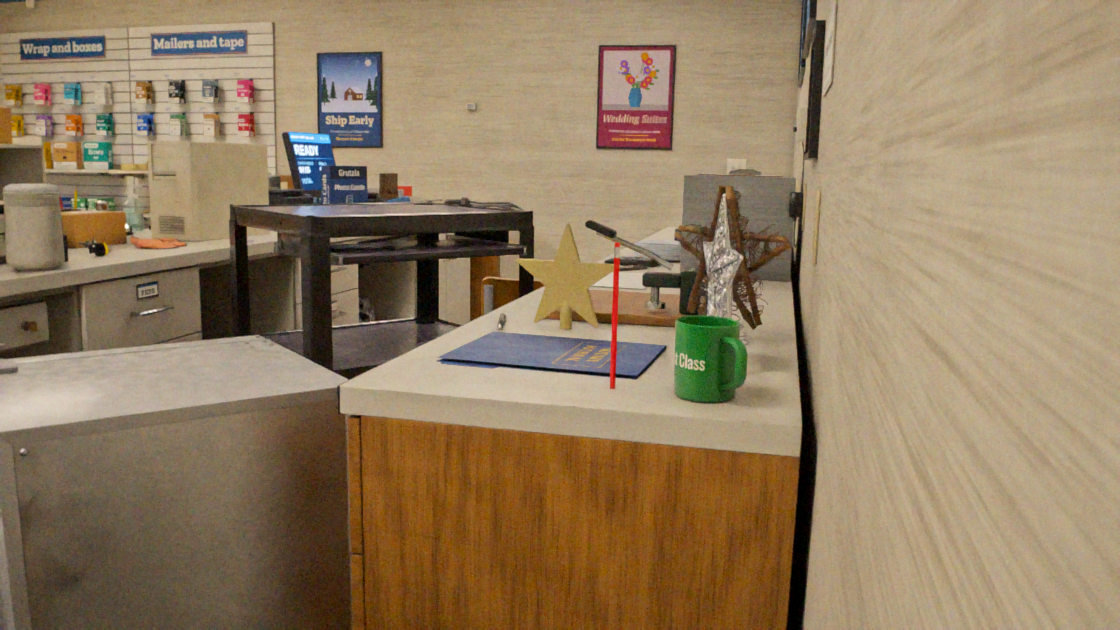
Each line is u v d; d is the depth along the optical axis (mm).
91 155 6299
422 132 5866
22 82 6567
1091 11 173
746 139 5367
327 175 3554
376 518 1158
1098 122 167
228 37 6076
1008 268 228
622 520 1074
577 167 5650
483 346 1379
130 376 1338
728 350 1082
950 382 294
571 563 1100
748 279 1412
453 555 1139
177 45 6183
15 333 1949
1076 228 177
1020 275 216
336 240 3366
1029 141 215
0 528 1115
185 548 1208
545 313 1579
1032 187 210
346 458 1337
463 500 1123
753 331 1587
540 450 1086
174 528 1195
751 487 1029
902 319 415
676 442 1042
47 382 1288
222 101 6184
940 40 351
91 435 1114
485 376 1205
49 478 1091
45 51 6465
